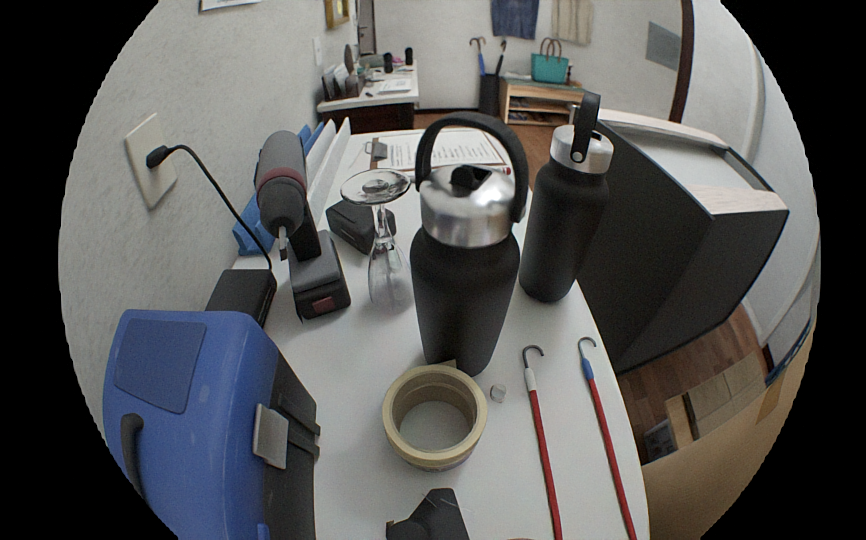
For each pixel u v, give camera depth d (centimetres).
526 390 33.6
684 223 48.8
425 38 251.5
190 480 10.0
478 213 18.6
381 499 24.6
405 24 238.8
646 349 83.2
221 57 38.9
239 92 49.3
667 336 81.4
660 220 56.1
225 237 49.7
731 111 107.8
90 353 12.7
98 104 9.7
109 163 17.5
